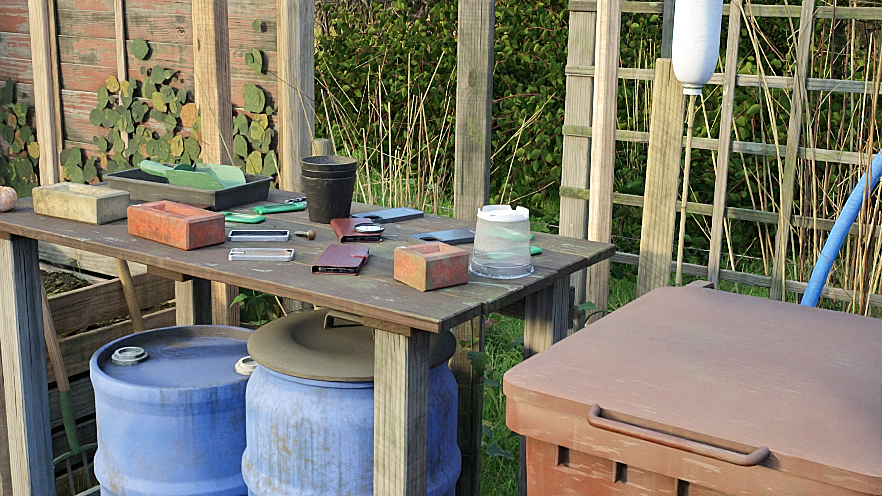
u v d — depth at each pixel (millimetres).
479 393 2982
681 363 1622
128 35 4060
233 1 3724
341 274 2087
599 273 2667
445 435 2290
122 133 4153
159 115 4012
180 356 2743
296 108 3609
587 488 1619
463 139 2812
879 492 1344
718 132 7915
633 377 1575
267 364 2196
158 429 2488
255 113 3762
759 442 1422
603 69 2545
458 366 2968
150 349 2795
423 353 1960
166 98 3974
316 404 2170
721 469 1460
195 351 2782
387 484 2000
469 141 2811
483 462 3363
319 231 2441
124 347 2785
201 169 2818
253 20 3692
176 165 2936
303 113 3621
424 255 1989
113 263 3999
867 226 2203
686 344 1702
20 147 4518
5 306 2578
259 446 2258
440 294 1973
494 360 4855
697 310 1887
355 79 10513
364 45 11013
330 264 2089
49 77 4321
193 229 2237
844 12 2380
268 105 3733
